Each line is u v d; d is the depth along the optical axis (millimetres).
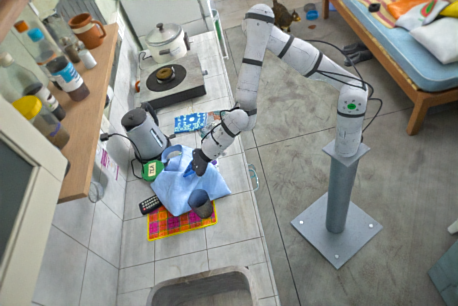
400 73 2048
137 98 1737
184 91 1555
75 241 903
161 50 1773
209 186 1183
